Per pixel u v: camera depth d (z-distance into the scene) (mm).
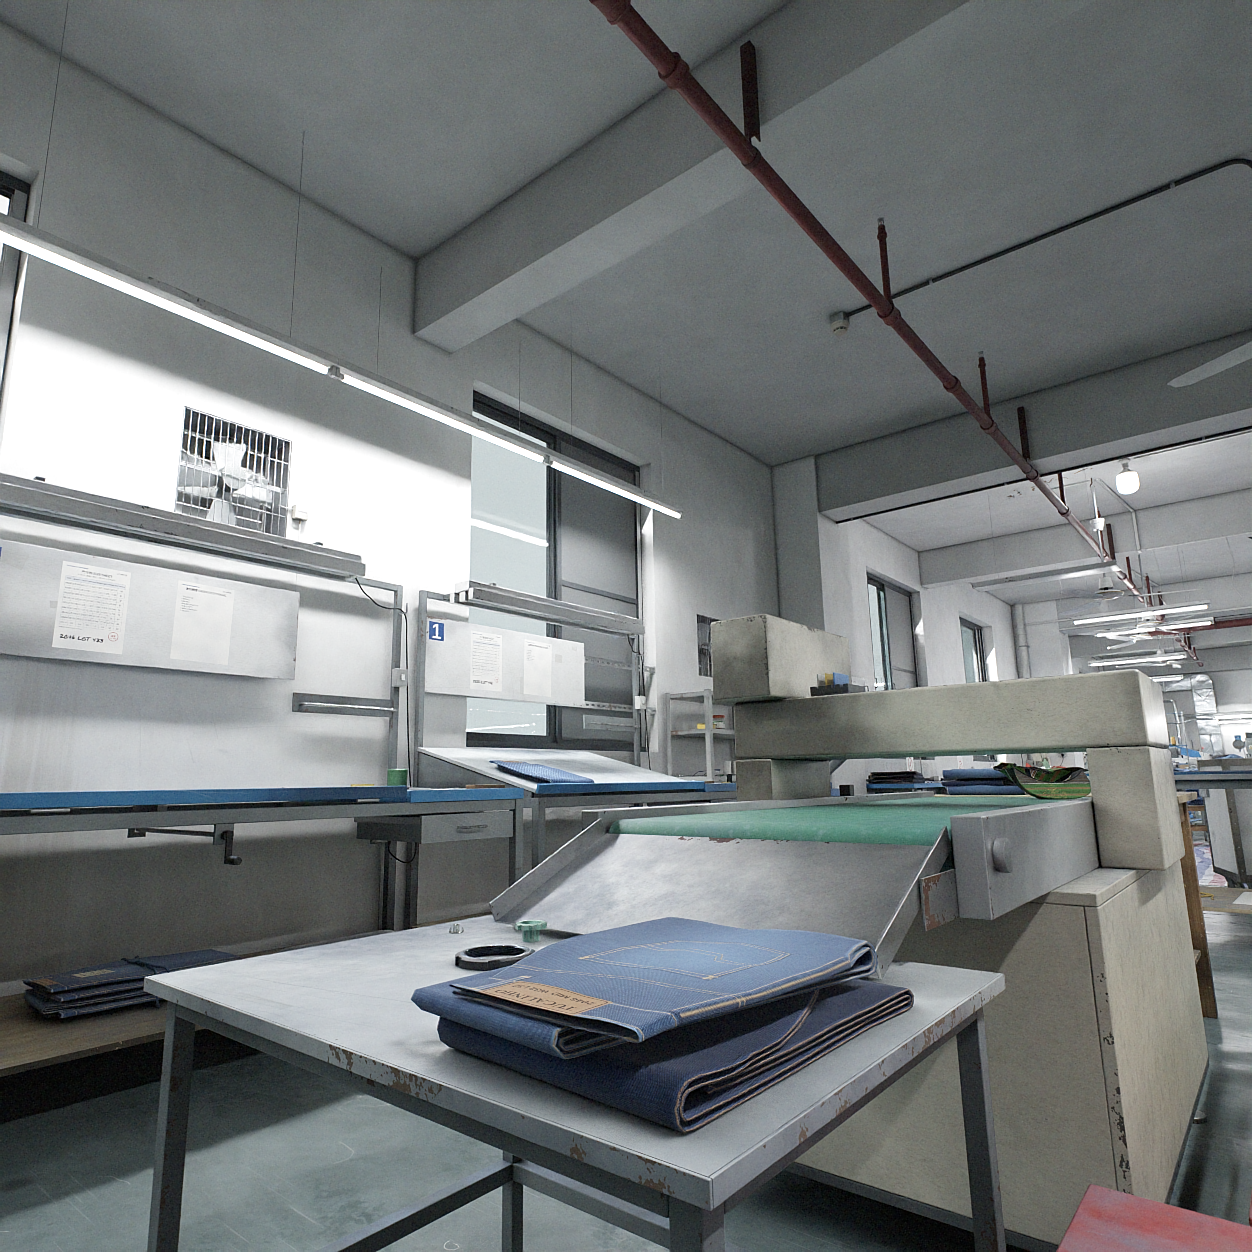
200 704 3040
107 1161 1789
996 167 3582
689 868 1209
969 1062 868
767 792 2024
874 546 8628
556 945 768
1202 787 3760
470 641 4037
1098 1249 696
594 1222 1510
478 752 3835
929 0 2452
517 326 4699
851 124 2809
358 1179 1689
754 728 2073
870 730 1874
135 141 3133
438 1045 683
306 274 3647
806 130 2832
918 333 4915
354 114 3245
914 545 9424
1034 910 1265
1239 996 2957
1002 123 3341
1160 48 3006
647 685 5331
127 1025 2128
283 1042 739
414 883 3589
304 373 3572
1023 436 5656
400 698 3733
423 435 4047
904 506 6532
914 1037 686
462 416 3761
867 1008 706
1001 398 5780
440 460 4111
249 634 3169
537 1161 552
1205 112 3302
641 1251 1414
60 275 2866
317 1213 1557
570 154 3464
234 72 3046
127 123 3119
